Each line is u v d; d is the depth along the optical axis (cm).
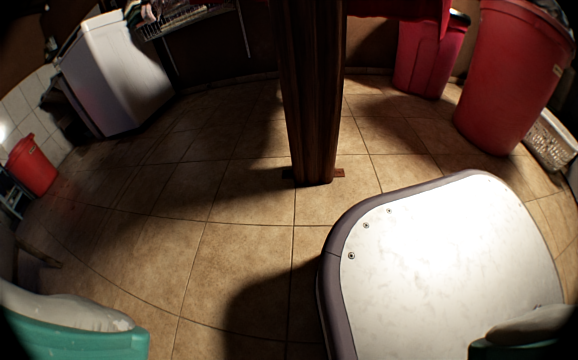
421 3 21.3
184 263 42.7
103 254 44.3
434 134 67.5
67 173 98.3
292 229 47.4
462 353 7.2
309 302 34.1
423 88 88.6
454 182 21.2
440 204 19.4
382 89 104.5
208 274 40.4
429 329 10.4
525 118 31.9
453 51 63.7
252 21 102.4
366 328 12.2
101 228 52.7
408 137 67.9
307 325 30.6
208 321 32.0
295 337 29.0
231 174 65.1
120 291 35.5
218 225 50.6
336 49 26.0
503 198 17.0
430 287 13.2
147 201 60.7
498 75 34.9
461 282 12.3
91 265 40.6
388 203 21.0
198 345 27.8
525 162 45.8
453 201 19.2
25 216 65.8
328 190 54.8
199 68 130.8
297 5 21.4
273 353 26.9
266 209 52.8
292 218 49.7
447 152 58.9
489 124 47.6
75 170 97.0
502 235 13.6
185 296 36.2
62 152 125.3
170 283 38.6
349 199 51.5
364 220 20.0
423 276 14.2
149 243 47.5
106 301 32.3
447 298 11.8
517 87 29.1
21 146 51.2
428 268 14.6
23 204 85.1
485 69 40.1
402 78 95.4
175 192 62.2
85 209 62.1
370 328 12.1
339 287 15.5
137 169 77.4
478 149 57.4
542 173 37.9
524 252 10.5
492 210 16.5
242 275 39.8
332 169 51.3
